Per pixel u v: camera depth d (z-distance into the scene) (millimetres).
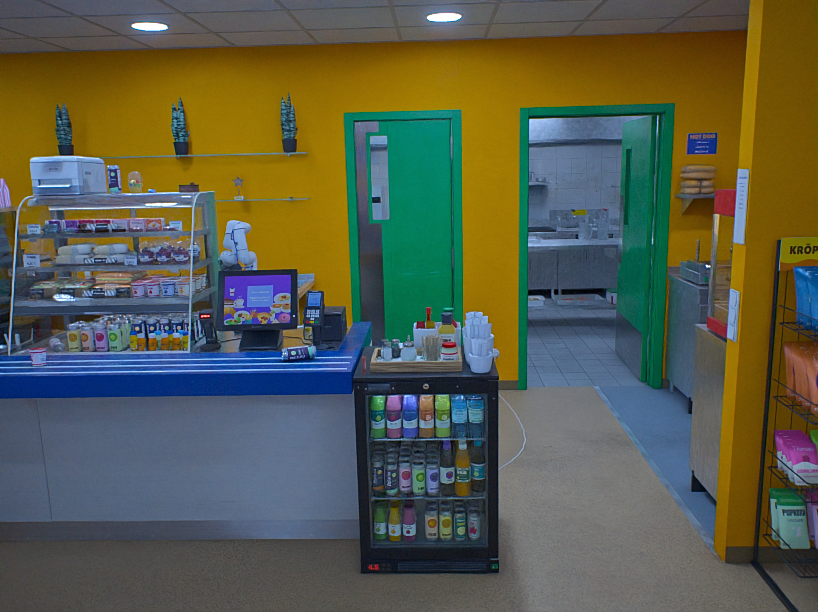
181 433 3305
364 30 4647
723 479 3097
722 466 3105
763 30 2674
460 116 5143
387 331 5502
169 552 3299
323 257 5394
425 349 3074
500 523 3487
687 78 5048
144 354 3249
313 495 3342
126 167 5314
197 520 3388
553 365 6190
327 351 3221
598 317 8061
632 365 5909
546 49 5043
